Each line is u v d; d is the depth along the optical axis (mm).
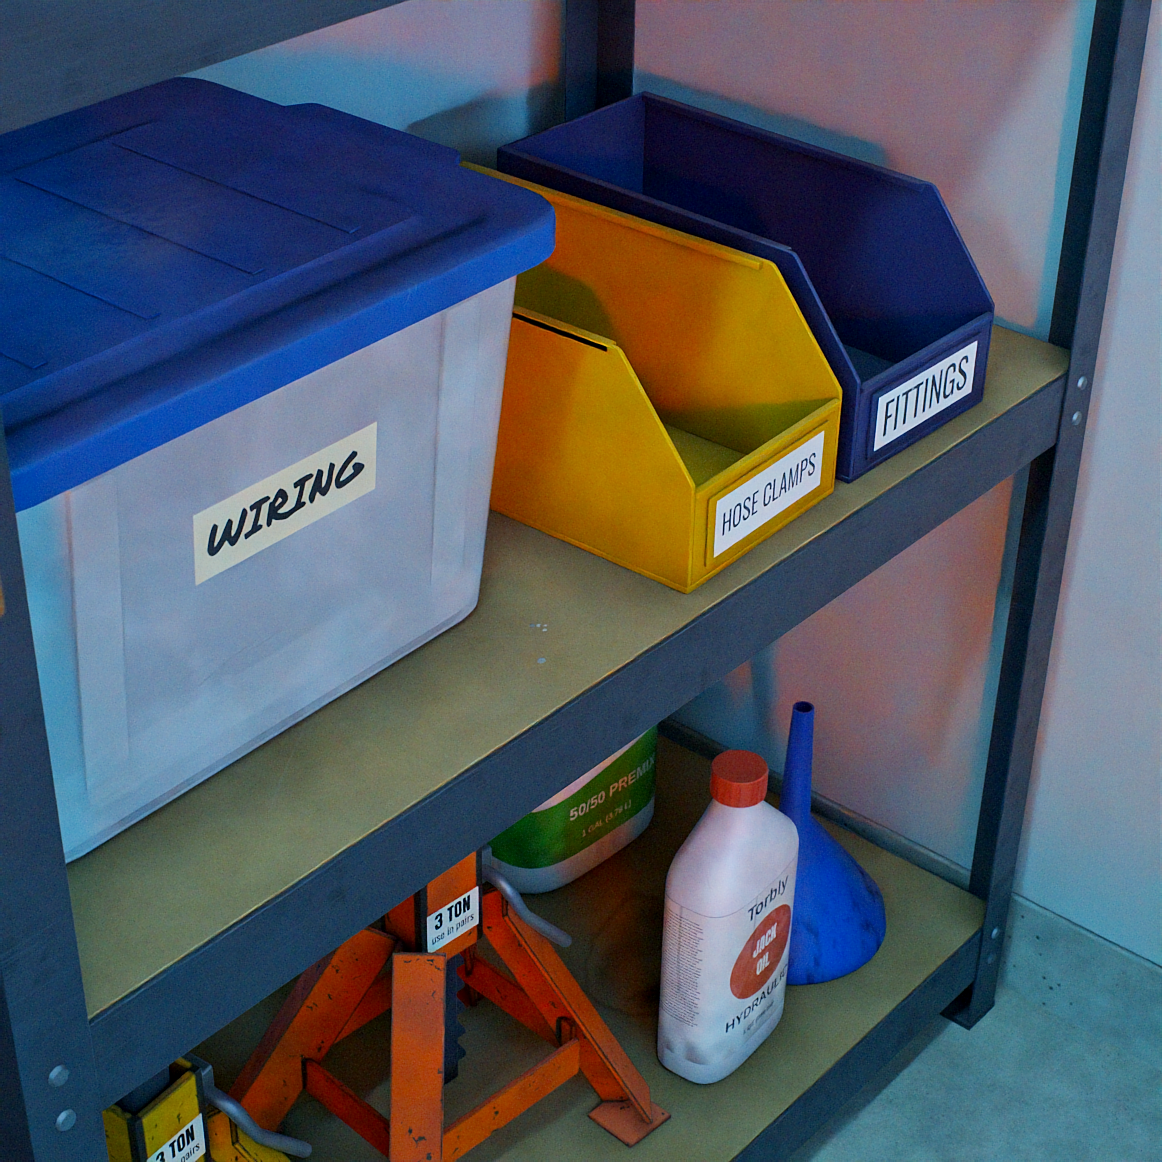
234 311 933
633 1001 1551
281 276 959
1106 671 1528
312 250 981
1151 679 1504
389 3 796
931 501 1290
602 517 1166
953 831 1688
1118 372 1422
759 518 1178
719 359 1251
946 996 1613
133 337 905
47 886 826
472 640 1111
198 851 968
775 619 1195
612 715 1100
